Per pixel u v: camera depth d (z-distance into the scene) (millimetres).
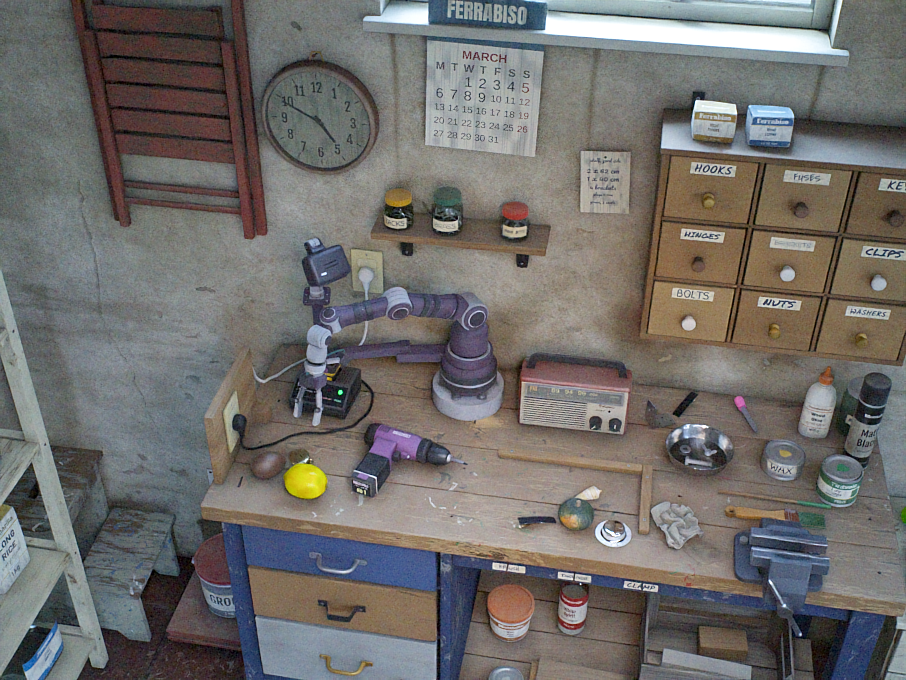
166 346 2979
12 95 2606
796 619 3033
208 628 3198
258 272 2779
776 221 2240
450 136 2449
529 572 2423
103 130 2565
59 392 3154
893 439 2728
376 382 2757
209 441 2400
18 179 2744
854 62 2209
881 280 2246
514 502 2432
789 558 2141
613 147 2409
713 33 2258
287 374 2781
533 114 2383
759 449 2569
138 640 3222
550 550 2323
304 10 2353
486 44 2310
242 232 2716
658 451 2562
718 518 2396
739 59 2247
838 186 2173
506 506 2423
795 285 2318
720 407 2686
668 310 2410
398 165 2530
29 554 2856
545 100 2374
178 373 3028
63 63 2531
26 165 2715
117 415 3166
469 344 2561
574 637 2989
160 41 2419
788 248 2270
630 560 2302
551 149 2438
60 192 2745
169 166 2643
